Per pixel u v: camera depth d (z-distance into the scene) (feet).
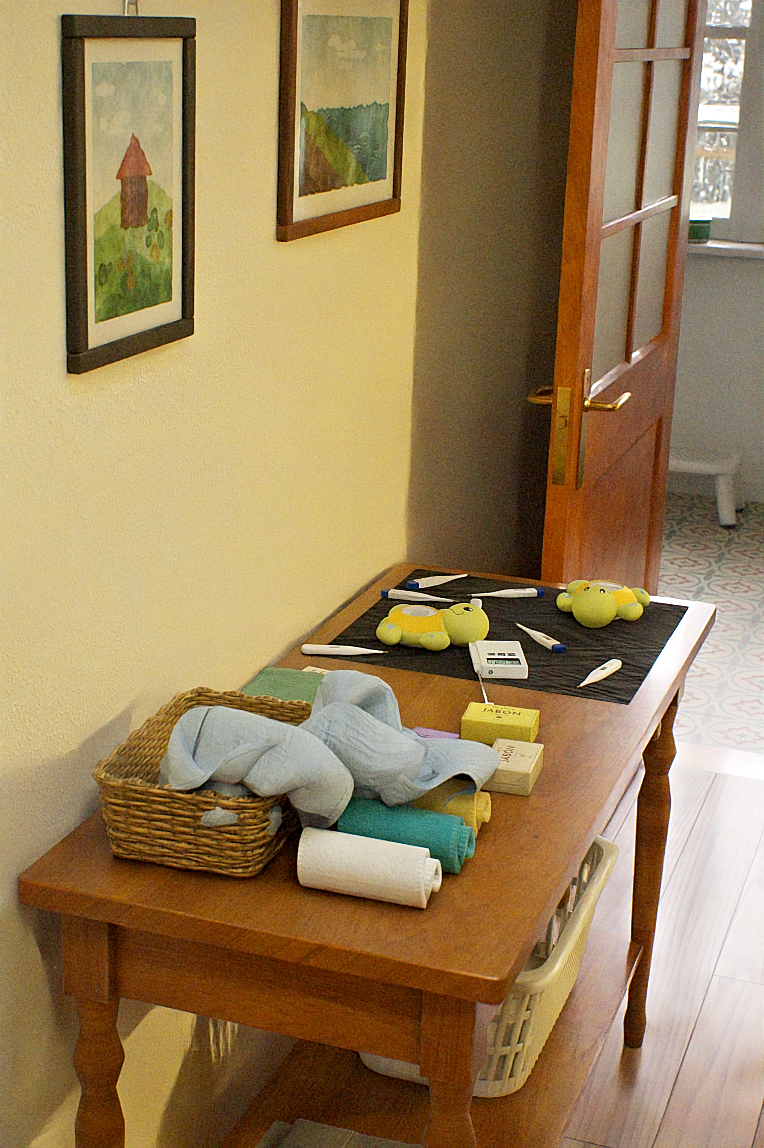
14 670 6.019
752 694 15.160
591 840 6.690
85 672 6.514
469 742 6.524
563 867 6.315
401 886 5.923
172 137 6.538
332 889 6.043
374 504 9.394
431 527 10.441
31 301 5.805
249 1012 6.134
